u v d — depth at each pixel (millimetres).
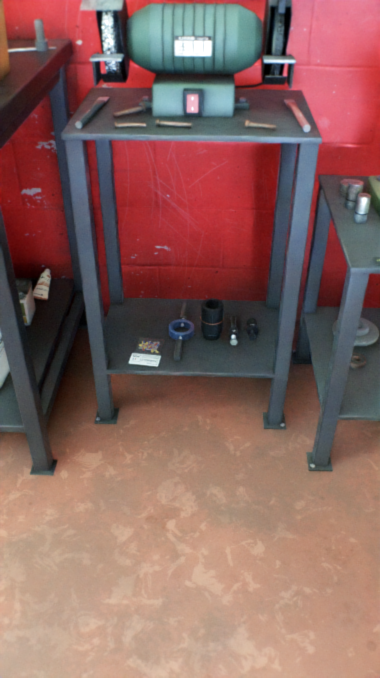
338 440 1548
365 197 1229
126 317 1673
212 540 1310
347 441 1545
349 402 1400
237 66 1166
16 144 1637
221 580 1233
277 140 1115
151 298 1750
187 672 1084
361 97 1523
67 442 1541
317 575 1242
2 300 1148
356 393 1424
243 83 1515
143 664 1096
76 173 1176
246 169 1657
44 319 1703
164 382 1728
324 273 1853
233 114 1203
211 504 1387
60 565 1259
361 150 1609
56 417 1613
